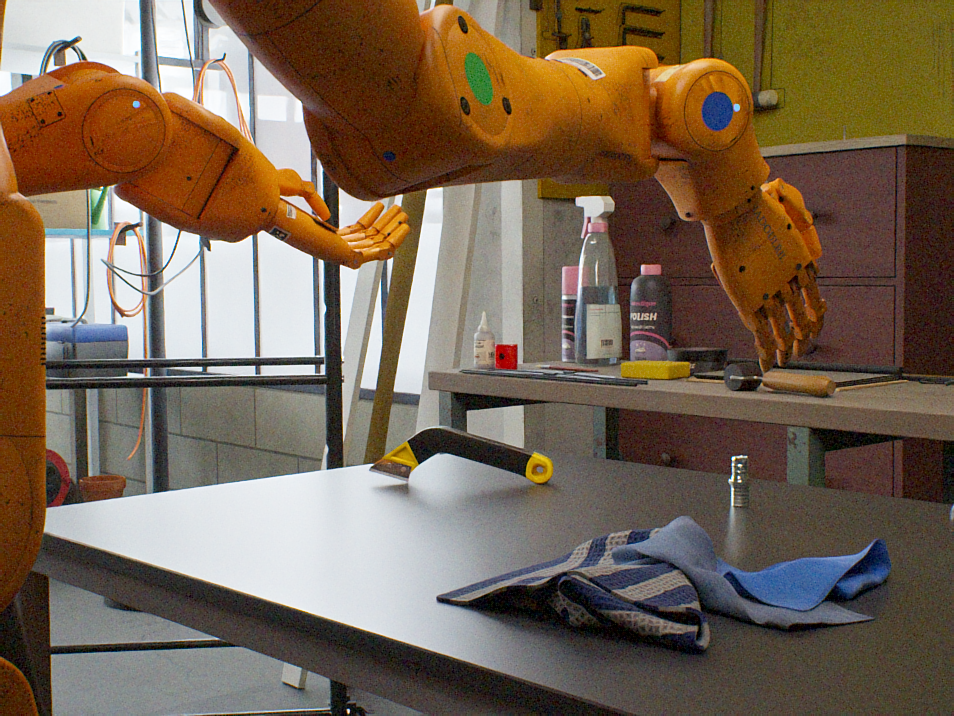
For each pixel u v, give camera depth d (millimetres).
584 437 3439
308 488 1591
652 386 2020
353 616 1004
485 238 3365
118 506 1485
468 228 3183
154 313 3977
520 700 848
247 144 1122
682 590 980
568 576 956
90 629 3706
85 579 1308
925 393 1869
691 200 1057
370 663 978
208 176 1099
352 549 1243
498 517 1394
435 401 3195
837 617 983
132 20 4957
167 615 1194
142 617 3826
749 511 1414
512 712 869
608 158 951
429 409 3209
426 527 1344
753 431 3047
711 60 1007
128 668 3338
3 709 767
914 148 2744
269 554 1225
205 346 4659
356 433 3937
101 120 1022
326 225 1187
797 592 1032
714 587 1000
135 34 4945
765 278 1094
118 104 1025
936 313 2826
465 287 3178
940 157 2809
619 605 935
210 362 2753
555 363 2521
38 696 793
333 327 2292
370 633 960
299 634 1043
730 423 3096
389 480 1644
